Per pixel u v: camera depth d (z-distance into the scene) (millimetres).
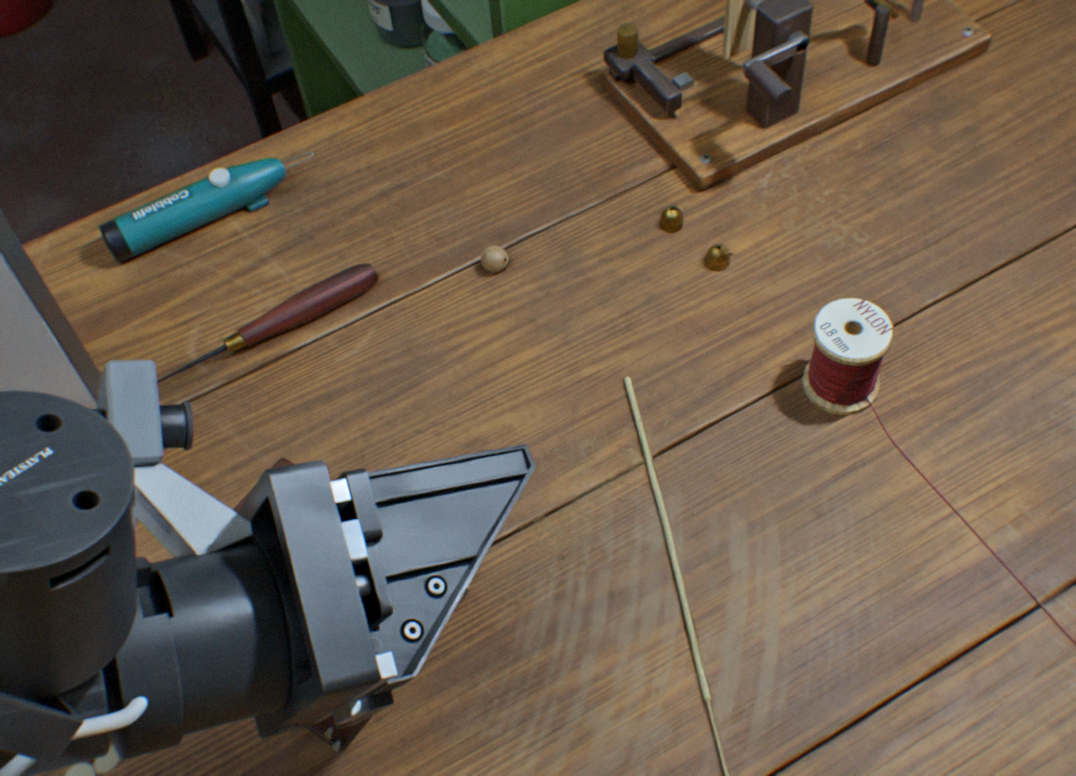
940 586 539
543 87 730
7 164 1878
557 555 558
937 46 710
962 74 713
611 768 504
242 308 651
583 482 579
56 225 1801
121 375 411
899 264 639
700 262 648
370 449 597
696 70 712
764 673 522
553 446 591
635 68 693
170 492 408
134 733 374
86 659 338
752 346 616
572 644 535
